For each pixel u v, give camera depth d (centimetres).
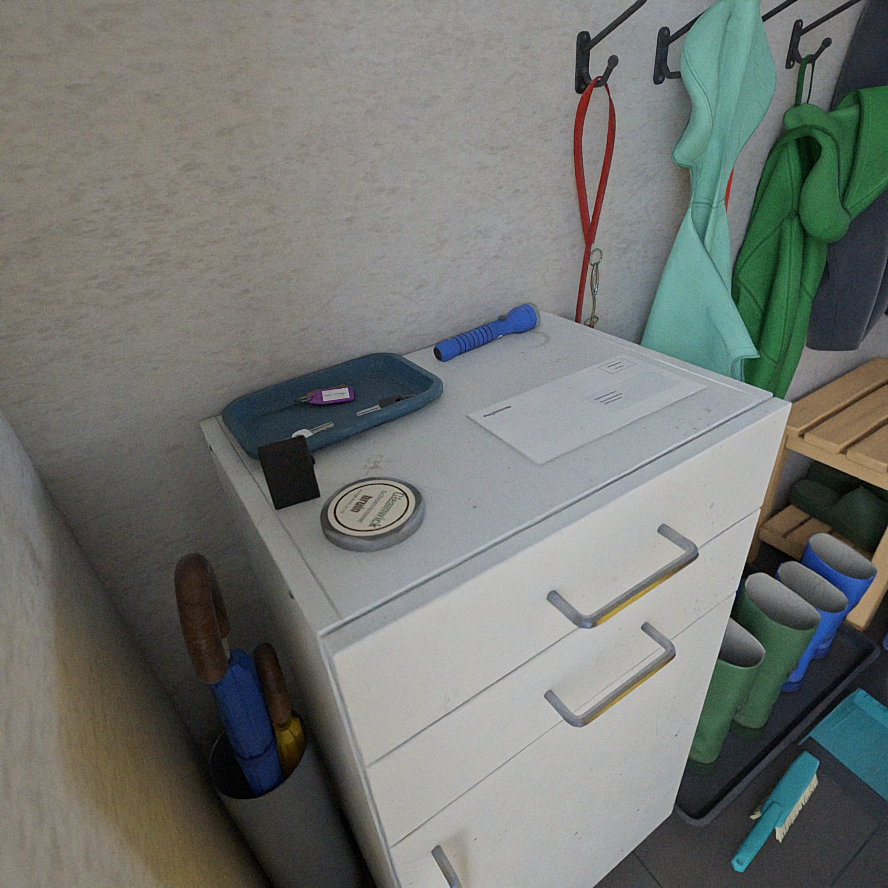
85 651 44.7
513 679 46.0
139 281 51.1
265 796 66.8
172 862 44.4
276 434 54.9
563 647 48.4
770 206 90.7
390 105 56.5
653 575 43.9
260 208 54.0
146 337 53.4
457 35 57.2
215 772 71.7
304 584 37.9
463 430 53.2
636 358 63.3
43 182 44.6
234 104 49.3
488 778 51.4
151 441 57.8
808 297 98.2
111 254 49.1
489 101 62.1
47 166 44.3
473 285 71.4
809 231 84.9
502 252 71.7
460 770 47.7
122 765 42.0
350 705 35.8
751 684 90.0
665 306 78.6
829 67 91.5
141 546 62.0
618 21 60.2
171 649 69.9
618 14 66.2
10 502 41.5
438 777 46.1
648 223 84.0
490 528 41.1
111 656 52.1
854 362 149.0
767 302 96.2
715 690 92.6
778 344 94.0
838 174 80.5
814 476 151.9
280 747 70.9
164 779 52.7
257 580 71.3
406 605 35.8
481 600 38.7
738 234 97.3
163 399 56.6
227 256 54.2
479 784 50.9
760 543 148.5
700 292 76.3
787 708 116.5
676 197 84.9
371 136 56.8
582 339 69.1
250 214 53.8
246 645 76.3
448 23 56.2
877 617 133.6
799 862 94.4
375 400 59.2
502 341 70.7
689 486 48.5
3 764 25.3
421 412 56.8
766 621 94.8
